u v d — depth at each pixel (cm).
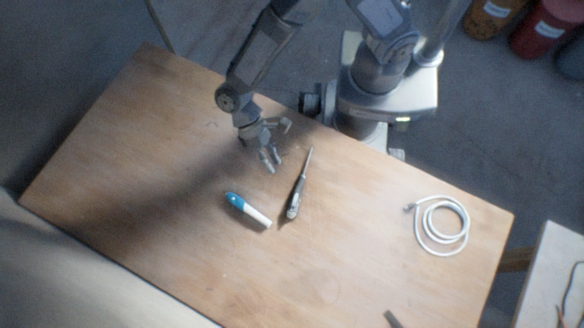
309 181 101.8
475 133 195.2
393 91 108.6
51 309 45.0
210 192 101.0
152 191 101.2
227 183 101.8
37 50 108.3
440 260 94.8
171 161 104.0
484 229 97.3
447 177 187.4
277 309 91.2
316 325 90.0
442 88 204.1
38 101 116.6
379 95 108.2
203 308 91.4
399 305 91.3
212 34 216.7
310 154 103.5
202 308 91.4
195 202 100.1
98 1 119.9
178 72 113.4
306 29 217.4
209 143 105.7
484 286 92.6
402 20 81.8
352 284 93.0
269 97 202.9
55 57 114.8
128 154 104.7
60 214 99.2
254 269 94.3
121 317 56.6
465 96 202.3
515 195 184.2
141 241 96.8
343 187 101.2
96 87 136.4
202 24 219.0
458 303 91.4
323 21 219.2
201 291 92.7
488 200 183.4
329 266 94.4
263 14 67.3
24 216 90.2
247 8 222.6
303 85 205.2
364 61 101.7
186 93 111.0
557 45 212.7
